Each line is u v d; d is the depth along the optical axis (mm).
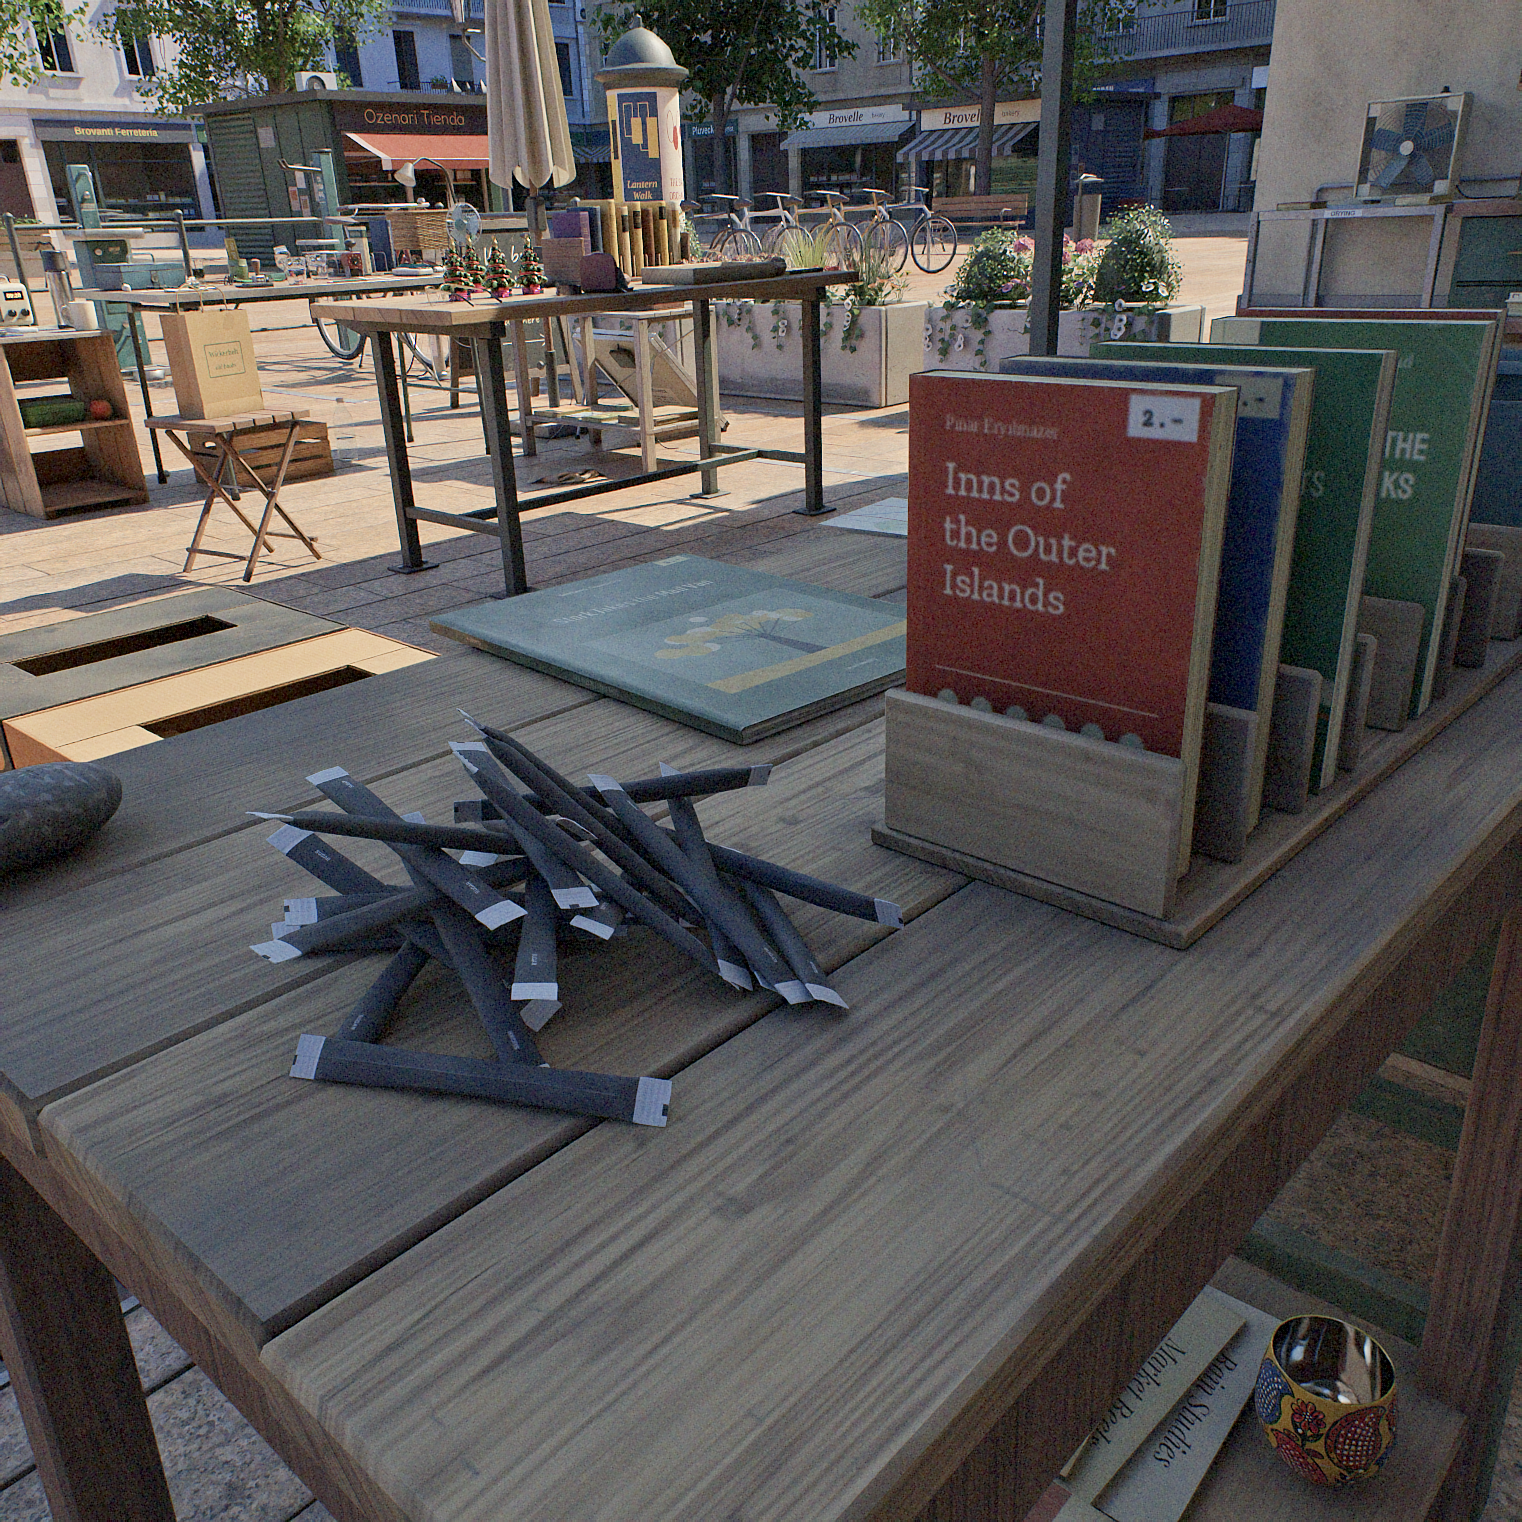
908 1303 293
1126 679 429
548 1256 310
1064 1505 800
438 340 8495
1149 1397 955
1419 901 450
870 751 585
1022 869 455
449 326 3512
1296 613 492
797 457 4532
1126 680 429
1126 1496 891
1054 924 441
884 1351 281
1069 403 413
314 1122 359
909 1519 265
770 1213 320
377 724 638
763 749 591
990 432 435
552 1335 289
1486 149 5064
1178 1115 349
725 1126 351
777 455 4591
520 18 5762
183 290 4789
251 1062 386
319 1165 343
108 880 497
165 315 3747
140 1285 462
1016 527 440
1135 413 400
